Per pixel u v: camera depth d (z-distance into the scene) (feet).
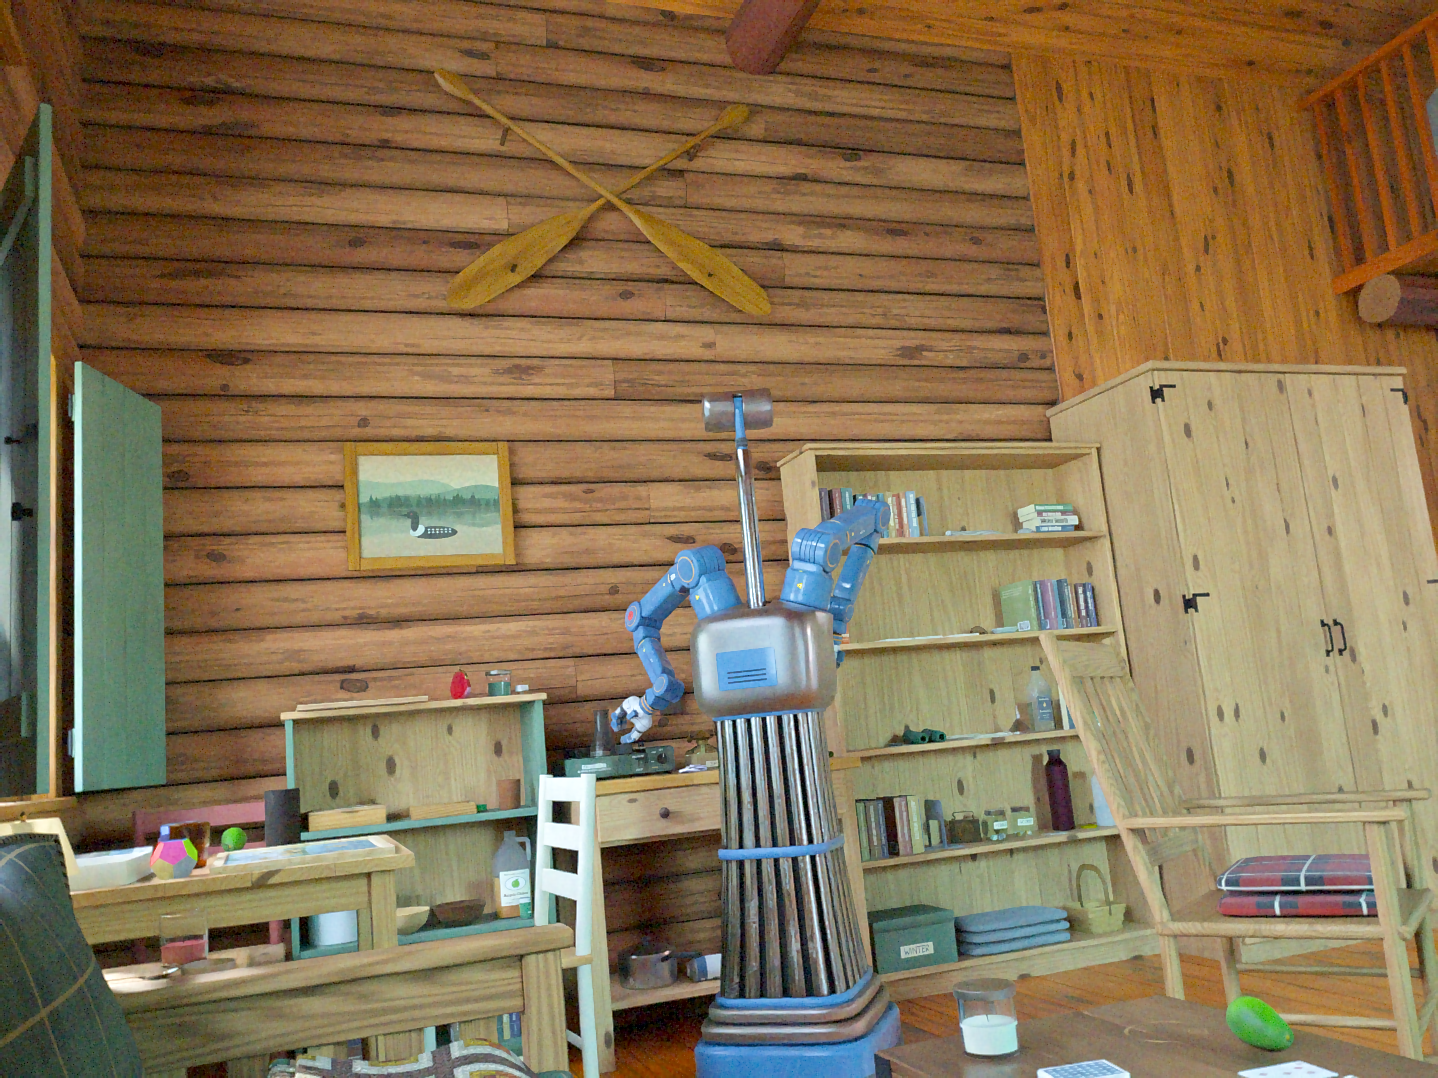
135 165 12.638
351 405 12.867
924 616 14.517
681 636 13.612
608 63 14.670
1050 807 14.227
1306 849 13.317
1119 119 17.272
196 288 12.552
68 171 11.681
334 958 5.738
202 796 11.662
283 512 12.405
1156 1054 5.041
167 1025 5.409
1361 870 7.928
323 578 12.546
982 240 16.051
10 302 6.801
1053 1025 5.642
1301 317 17.731
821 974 9.749
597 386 13.839
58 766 9.642
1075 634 14.340
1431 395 18.331
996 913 13.663
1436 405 18.326
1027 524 14.900
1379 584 14.419
